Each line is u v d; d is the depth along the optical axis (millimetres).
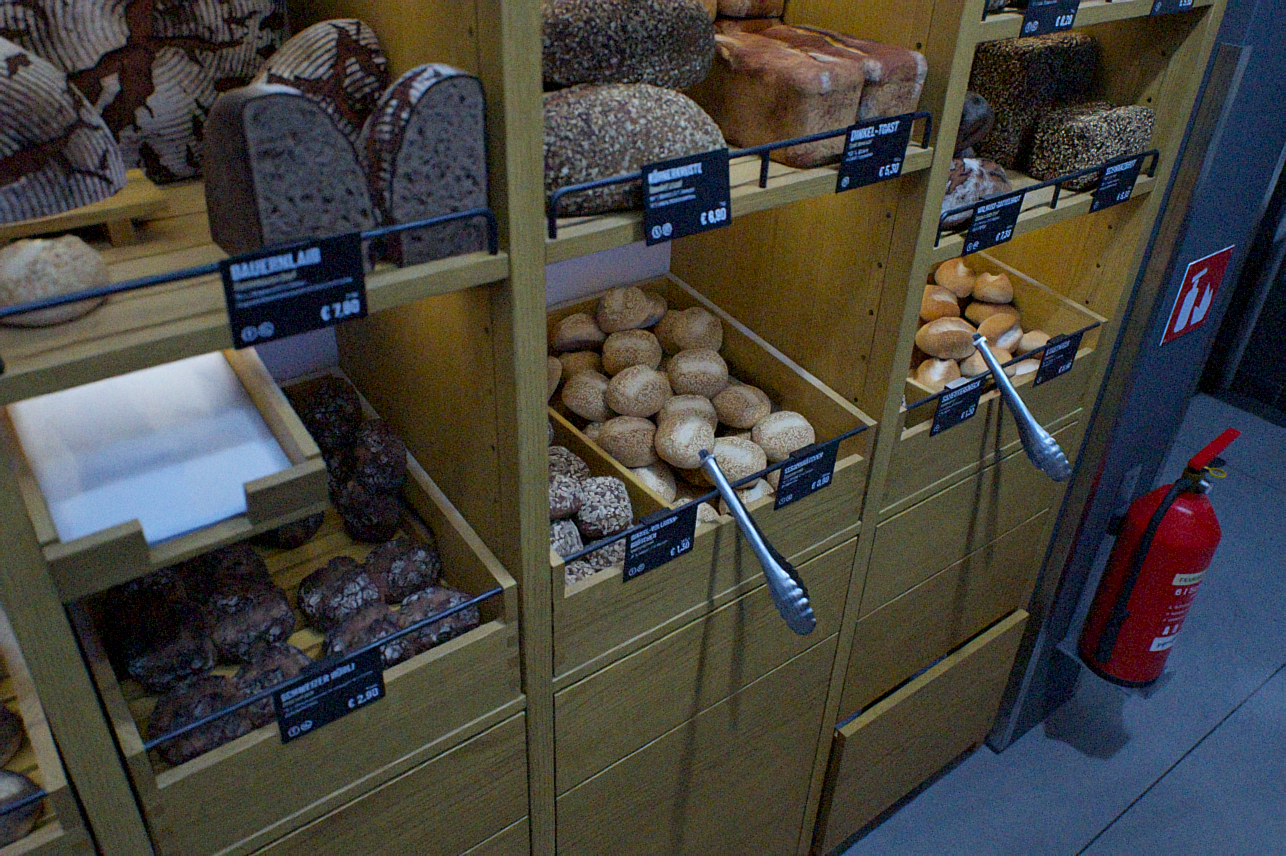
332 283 757
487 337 934
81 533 737
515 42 761
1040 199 1400
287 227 748
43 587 729
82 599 972
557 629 1122
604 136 896
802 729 1623
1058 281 1690
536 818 1263
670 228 927
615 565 1154
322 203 756
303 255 731
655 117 925
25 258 699
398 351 1134
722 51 1090
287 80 867
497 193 833
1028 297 1723
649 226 912
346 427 1225
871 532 1461
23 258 699
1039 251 1702
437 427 1108
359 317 786
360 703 983
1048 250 1687
